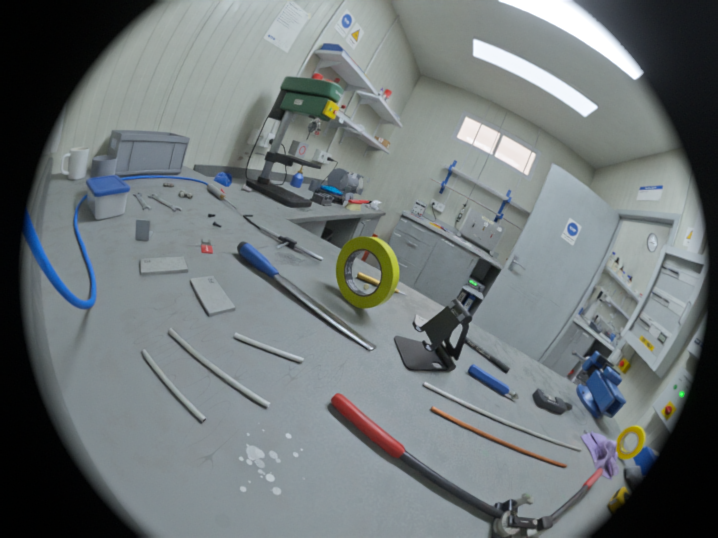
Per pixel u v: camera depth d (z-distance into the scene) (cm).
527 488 18.8
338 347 33.7
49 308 10.8
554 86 119.2
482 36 115.2
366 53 143.3
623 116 82.4
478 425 28.7
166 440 12.3
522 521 12.3
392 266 39.8
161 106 57.6
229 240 46.6
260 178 114.4
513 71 137.9
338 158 211.2
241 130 105.6
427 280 258.3
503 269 200.4
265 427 18.8
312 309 37.9
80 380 9.8
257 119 110.1
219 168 106.1
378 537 12.1
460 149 260.5
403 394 30.2
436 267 251.7
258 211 69.5
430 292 260.2
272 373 25.0
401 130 278.4
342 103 165.2
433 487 18.3
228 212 59.4
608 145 133.8
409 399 29.7
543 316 189.0
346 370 30.3
